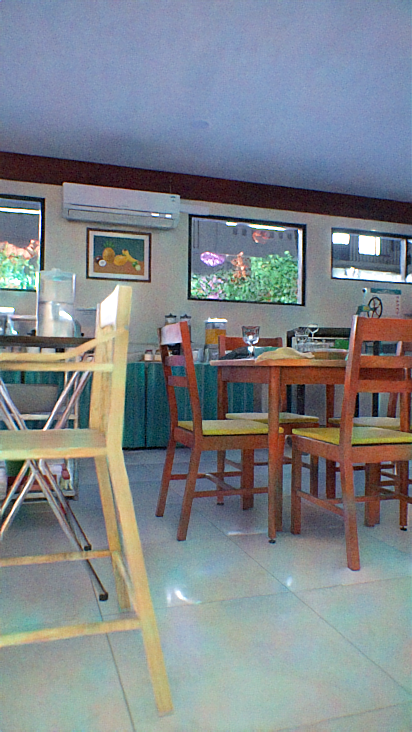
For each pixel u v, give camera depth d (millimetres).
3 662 1297
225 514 2652
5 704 1135
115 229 5334
